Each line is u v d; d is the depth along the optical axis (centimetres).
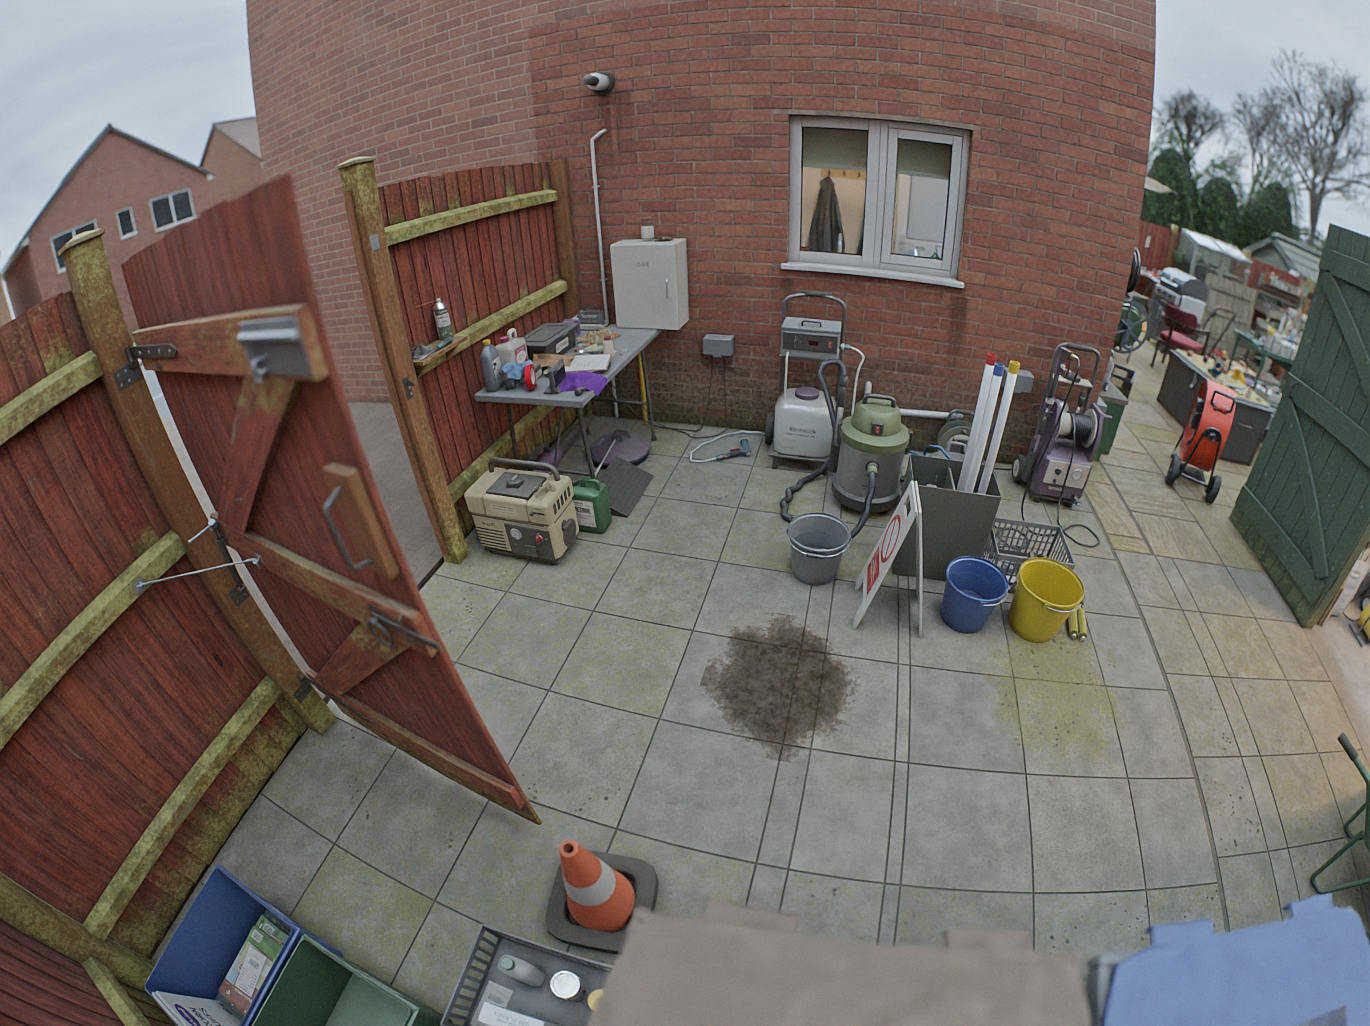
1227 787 132.3
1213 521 265.9
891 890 134.2
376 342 196.7
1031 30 180.2
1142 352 550.6
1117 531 264.7
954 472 238.7
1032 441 293.0
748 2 214.4
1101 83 182.5
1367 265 121.4
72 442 86.7
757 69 236.7
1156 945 41.0
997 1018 38.9
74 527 89.4
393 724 150.1
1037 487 283.3
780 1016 43.4
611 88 259.1
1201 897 103.7
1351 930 25.6
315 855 138.3
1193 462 291.7
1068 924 112.9
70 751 82.2
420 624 95.6
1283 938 31.8
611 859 142.7
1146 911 107.6
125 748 101.8
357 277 378.5
